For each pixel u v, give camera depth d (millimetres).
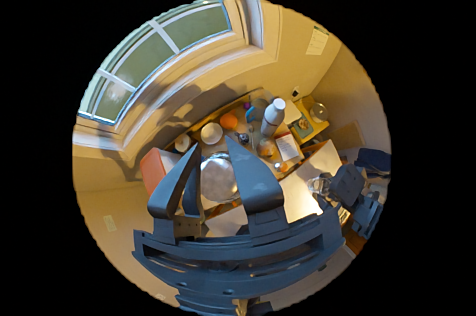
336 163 476
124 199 644
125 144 344
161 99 304
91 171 206
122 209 561
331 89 552
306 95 897
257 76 416
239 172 58
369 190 354
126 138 344
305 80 569
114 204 494
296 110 609
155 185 391
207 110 525
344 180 76
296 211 516
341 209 98
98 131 185
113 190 551
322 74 505
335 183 86
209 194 273
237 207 586
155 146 541
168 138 557
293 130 918
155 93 303
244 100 540
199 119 565
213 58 277
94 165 217
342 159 742
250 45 256
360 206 56
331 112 730
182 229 54
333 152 486
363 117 319
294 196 528
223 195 266
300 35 151
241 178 54
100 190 382
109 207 417
